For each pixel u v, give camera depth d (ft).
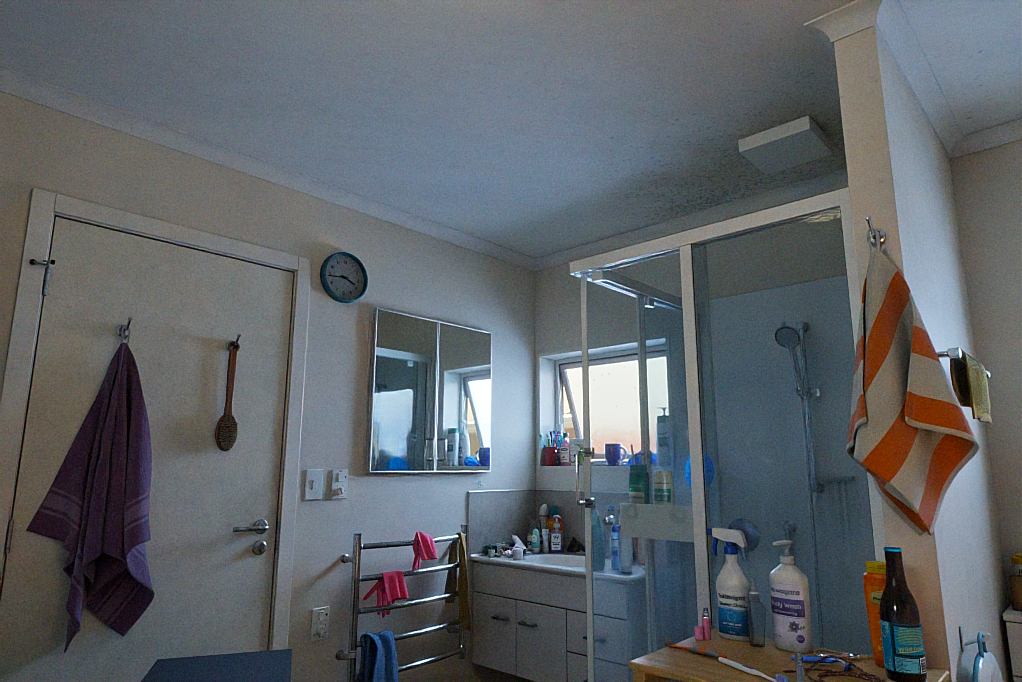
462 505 10.205
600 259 7.329
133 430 6.650
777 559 8.505
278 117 7.247
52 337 6.507
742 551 8.607
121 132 7.218
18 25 5.745
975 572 5.624
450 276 10.652
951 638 4.630
